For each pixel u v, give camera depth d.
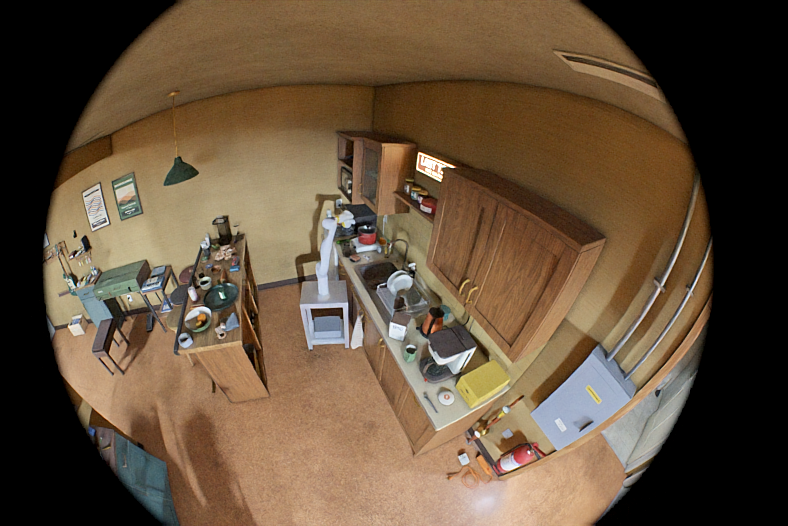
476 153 1.402
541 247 0.819
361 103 2.473
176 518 0.678
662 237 0.484
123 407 1.402
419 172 1.923
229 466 1.424
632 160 0.541
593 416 0.730
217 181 2.322
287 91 2.087
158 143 1.720
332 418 2.019
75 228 1.406
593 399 0.749
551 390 1.108
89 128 0.528
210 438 1.591
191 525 0.732
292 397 2.145
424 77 1.461
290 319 2.975
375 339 2.117
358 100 2.439
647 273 0.576
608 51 0.190
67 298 1.599
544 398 1.155
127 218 1.906
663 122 0.279
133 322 2.424
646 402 1.647
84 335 1.830
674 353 0.401
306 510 1.254
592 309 0.869
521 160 1.111
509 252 0.978
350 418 2.037
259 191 2.614
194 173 1.342
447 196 1.296
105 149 1.230
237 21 0.332
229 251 2.322
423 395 1.393
